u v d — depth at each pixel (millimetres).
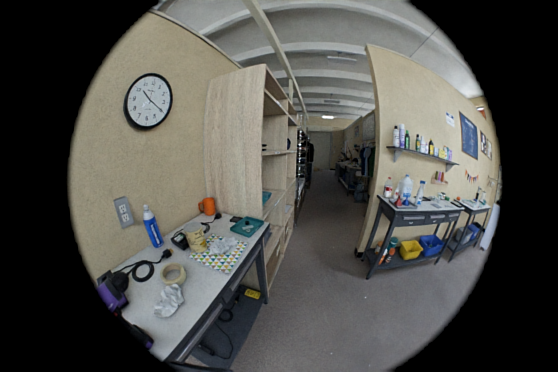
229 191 781
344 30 1296
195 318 169
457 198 789
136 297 109
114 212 214
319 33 1564
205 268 368
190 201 701
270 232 1266
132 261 228
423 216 774
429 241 1031
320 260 1498
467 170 675
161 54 249
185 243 437
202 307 214
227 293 385
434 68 882
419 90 805
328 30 1416
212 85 662
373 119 3309
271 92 978
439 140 862
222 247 470
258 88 609
